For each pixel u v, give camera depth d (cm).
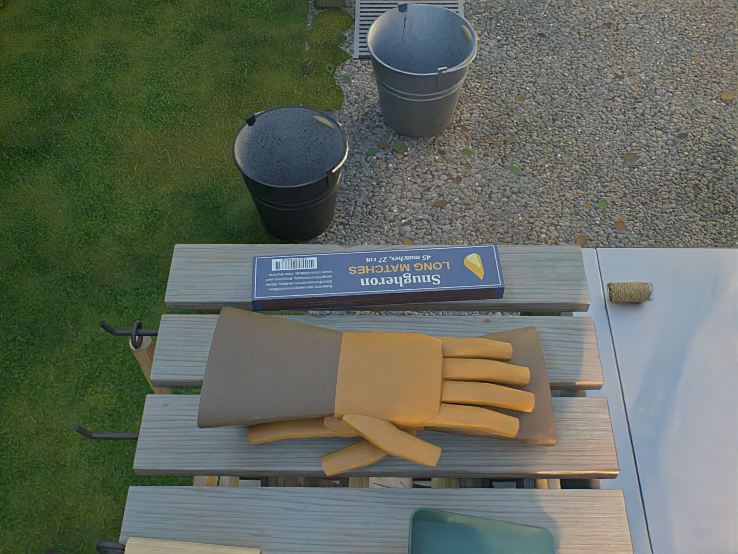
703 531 96.4
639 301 113.8
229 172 229.8
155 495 82.8
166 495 82.8
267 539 80.1
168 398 89.1
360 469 84.3
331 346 84.1
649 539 96.2
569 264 99.2
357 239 216.1
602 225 218.3
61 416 186.6
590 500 82.2
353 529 80.6
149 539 77.6
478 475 85.0
